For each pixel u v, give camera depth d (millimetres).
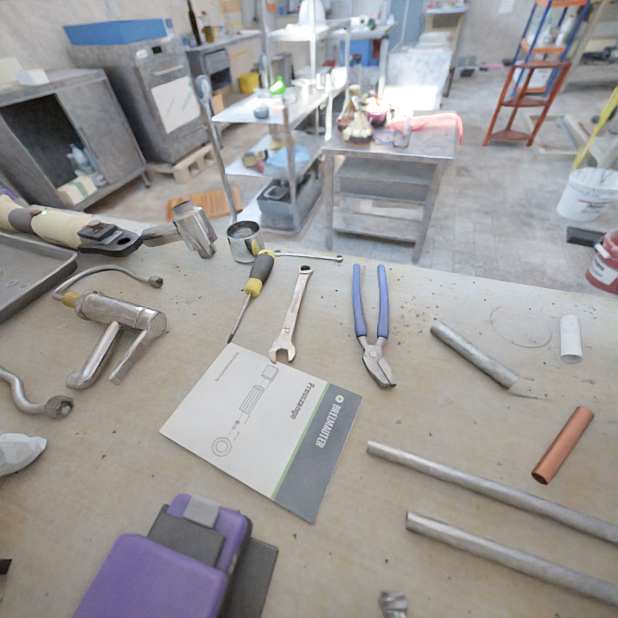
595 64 3623
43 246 610
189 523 237
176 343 450
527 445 323
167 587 198
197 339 453
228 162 3030
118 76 2223
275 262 570
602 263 1477
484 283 497
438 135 1486
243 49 4334
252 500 304
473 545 259
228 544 239
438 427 342
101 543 288
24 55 2121
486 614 241
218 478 320
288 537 281
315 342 436
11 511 312
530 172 2467
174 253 612
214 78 3265
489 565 260
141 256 612
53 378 421
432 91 2796
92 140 2193
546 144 2832
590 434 327
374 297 490
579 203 1884
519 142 2911
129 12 2728
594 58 3853
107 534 292
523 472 306
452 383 378
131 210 2452
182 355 434
